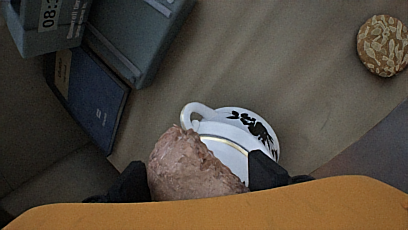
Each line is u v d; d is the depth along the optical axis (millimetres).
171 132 100
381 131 269
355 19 153
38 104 537
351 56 169
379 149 280
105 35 257
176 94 281
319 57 185
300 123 222
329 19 165
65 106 425
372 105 176
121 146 399
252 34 206
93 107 361
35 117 557
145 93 306
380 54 142
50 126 669
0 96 366
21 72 398
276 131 239
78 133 911
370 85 170
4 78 351
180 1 193
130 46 245
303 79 201
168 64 267
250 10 195
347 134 201
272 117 234
